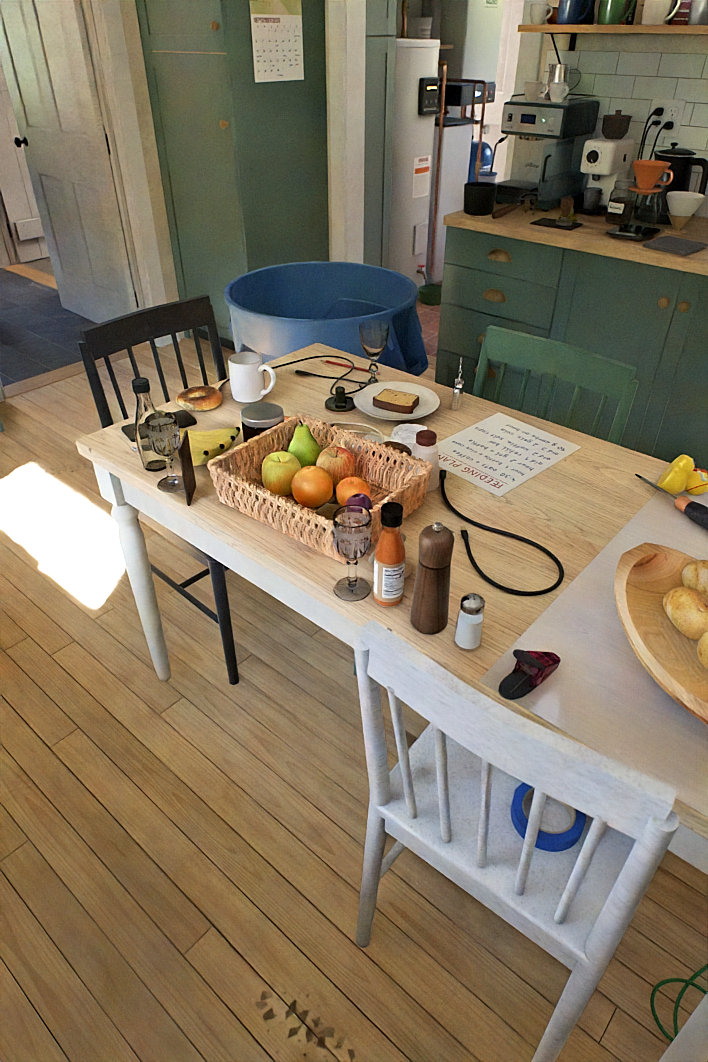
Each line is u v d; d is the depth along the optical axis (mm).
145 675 1907
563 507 1255
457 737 777
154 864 1476
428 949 1341
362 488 1215
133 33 3102
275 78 3042
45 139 3639
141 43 3141
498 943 1351
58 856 1490
